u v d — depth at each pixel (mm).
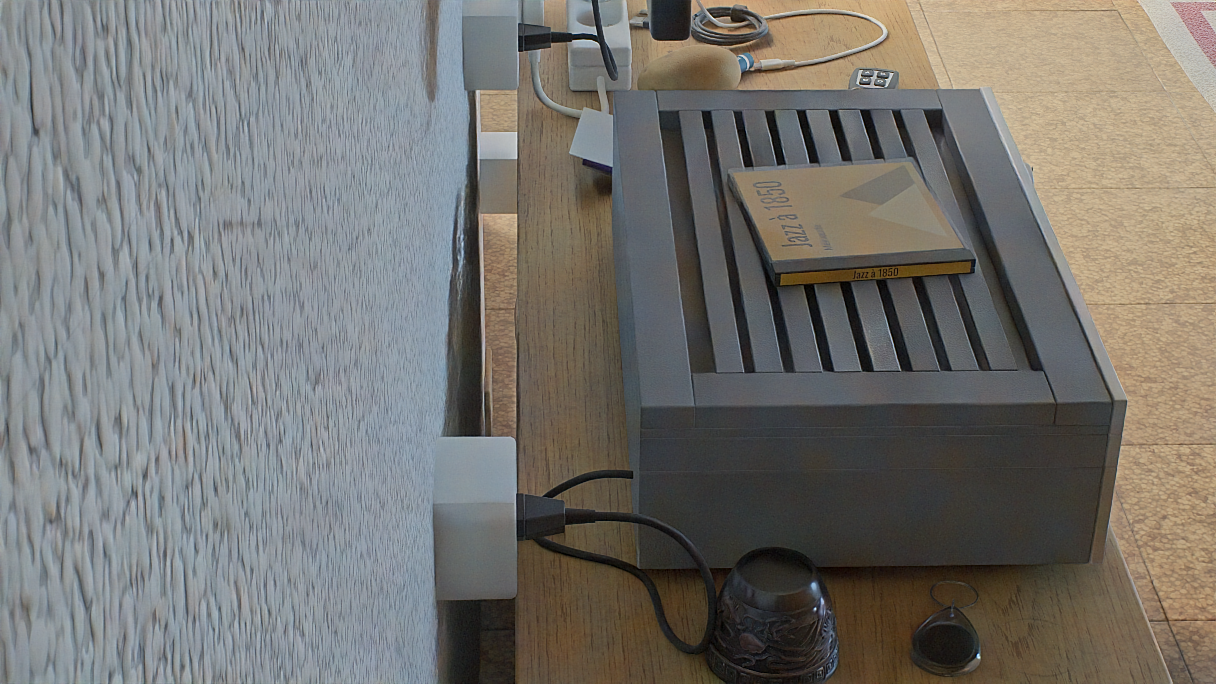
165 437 311
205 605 347
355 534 639
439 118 1249
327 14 565
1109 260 2717
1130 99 3125
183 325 328
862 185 1436
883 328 1297
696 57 1814
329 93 568
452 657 1375
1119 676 1219
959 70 3206
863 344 1311
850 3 2050
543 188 1720
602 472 1313
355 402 643
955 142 1515
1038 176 2913
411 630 923
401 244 876
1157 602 2130
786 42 1970
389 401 794
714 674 1217
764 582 1200
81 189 254
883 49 1959
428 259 1102
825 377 1249
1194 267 2705
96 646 261
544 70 1913
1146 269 2699
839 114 1550
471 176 1904
